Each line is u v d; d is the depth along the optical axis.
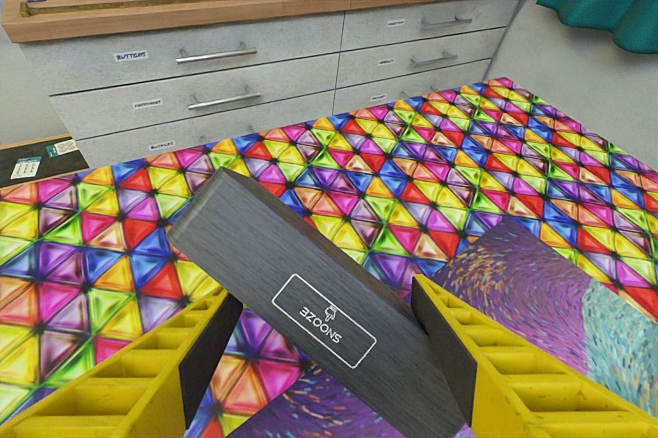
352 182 0.372
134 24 0.608
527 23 1.080
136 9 0.608
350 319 0.137
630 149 0.945
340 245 0.315
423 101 0.499
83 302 0.258
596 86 0.970
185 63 0.716
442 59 1.019
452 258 0.317
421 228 0.338
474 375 0.095
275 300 0.138
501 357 0.098
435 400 0.136
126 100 0.712
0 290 0.258
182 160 0.371
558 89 1.060
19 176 0.980
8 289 0.259
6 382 0.219
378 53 0.941
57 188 0.329
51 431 0.073
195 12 0.641
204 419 0.216
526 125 0.481
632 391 0.248
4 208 0.308
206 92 0.783
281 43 0.786
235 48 0.744
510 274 0.307
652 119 0.884
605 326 0.281
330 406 0.224
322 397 0.228
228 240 0.138
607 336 0.275
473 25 1.040
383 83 1.030
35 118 1.092
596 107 0.985
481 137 0.451
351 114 0.459
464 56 1.119
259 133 0.414
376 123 0.451
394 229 0.334
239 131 0.902
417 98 0.503
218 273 0.139
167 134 0.810
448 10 0.952
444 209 0.358
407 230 0.334
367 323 0.137
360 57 0.921
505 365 0.098
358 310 0.137
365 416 0.222
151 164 0.362
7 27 0.532
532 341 0.267
